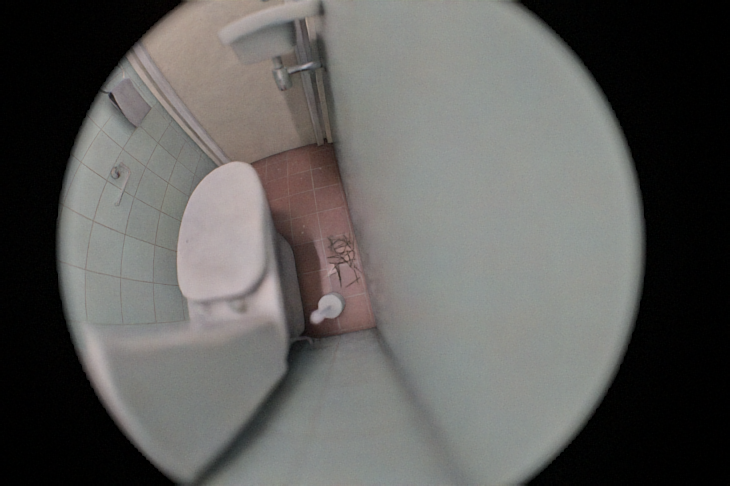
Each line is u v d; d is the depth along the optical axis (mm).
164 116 323
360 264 806
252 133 766
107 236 147
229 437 83
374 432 135
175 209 506
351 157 349
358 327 733
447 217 77
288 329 427
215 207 393
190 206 405
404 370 246
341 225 856
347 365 381
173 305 417
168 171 442
